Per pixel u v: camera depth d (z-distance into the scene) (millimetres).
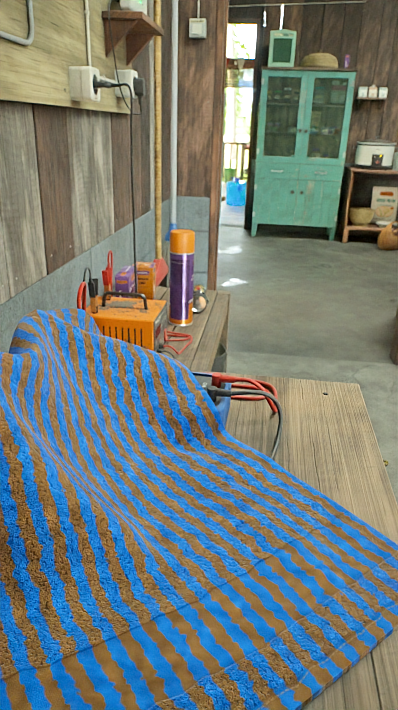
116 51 1386
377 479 416
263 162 5323
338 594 304
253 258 4681
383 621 290
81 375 425
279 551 333
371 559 332
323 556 331
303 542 341
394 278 4197
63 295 1199
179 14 2160
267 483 399
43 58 967
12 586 288
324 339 2913
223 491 387
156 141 1759
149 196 1968
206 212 2458
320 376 2471
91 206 1340
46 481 314
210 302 1616
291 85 5375
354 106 5386
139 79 1402
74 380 415
